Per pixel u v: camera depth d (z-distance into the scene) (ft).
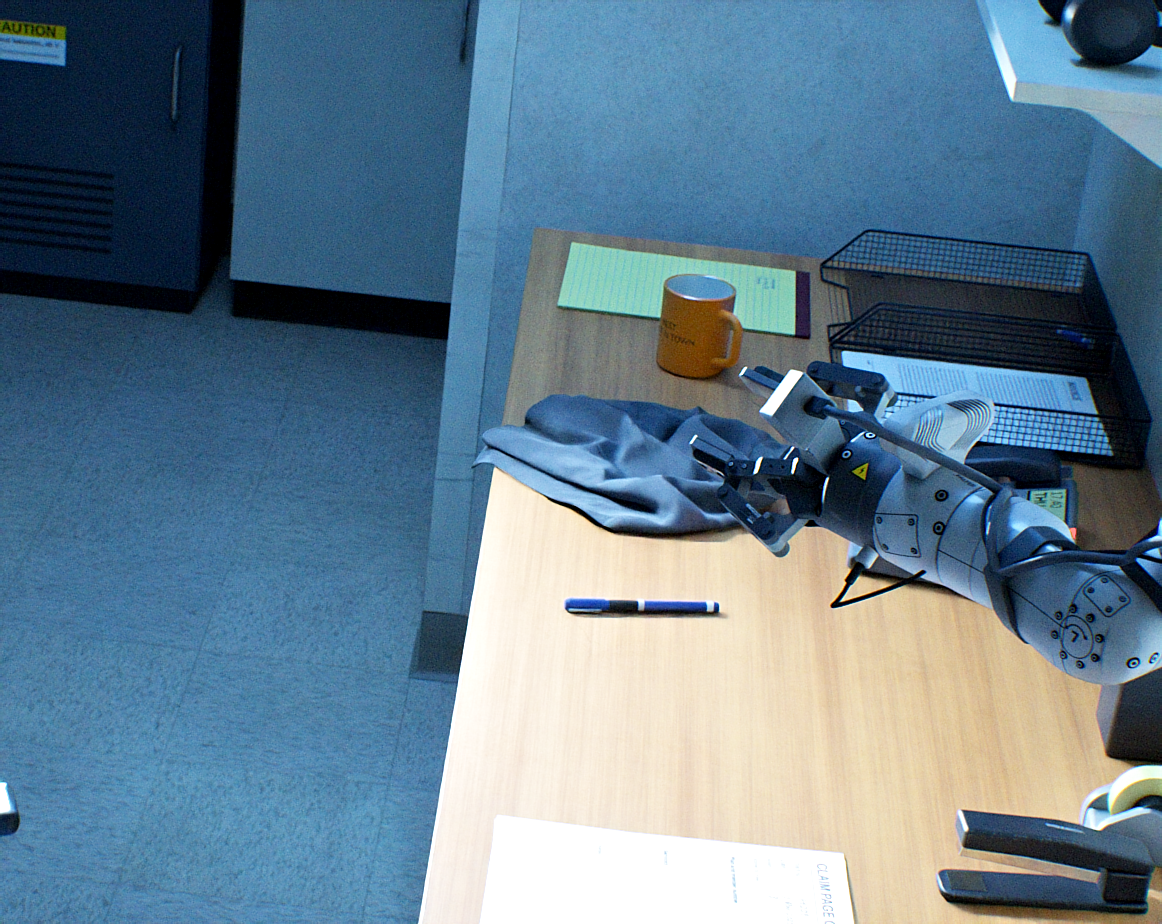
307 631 13.153
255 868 11.265
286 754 12.105
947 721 7.884
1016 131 11.555
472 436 12.335
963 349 10.560
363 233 16.179
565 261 11.075
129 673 12.641
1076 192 11.639
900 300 10.992
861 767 7.606
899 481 5.587
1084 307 11.046
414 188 16.038
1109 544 9.065
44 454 14.709
